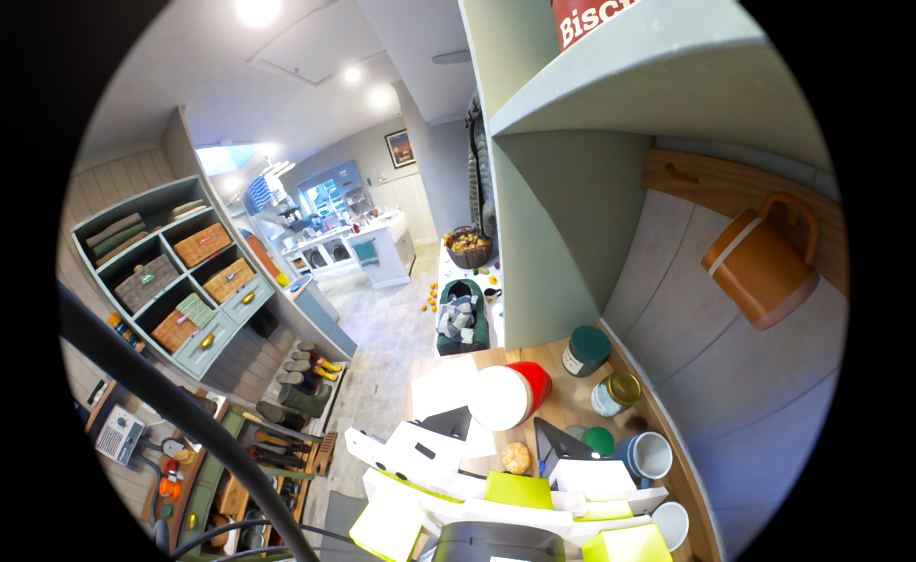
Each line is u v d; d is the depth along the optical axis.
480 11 0.087
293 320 1.192
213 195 0.543
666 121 0.065
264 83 0.520
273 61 0.411
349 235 2.101
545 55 0.115
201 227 0.607
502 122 0.129
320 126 1.545
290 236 2.898
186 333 0.396
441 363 0.489
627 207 0.226
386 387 1.316
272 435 0.658
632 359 0.292
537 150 0.186
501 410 0.114
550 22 0.088
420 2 0.208
